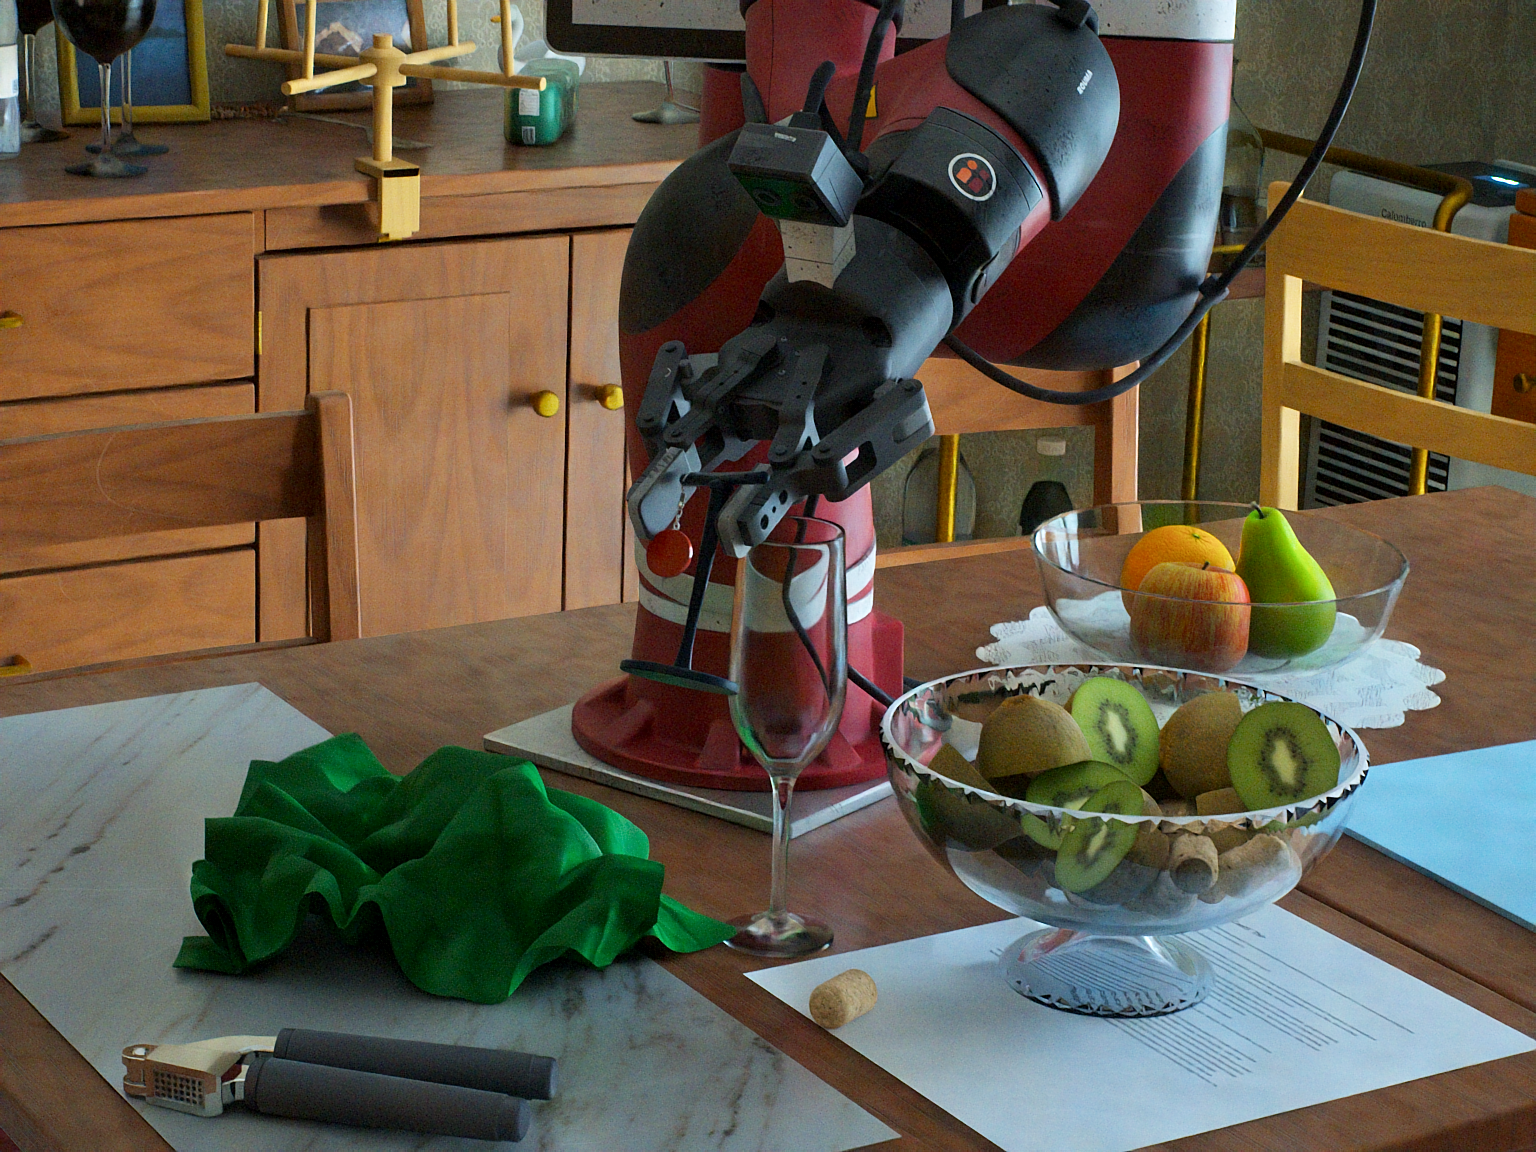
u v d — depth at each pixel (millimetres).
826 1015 1703
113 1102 1602
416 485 3461
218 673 2197
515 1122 1552
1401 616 2411
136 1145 1561
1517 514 2680
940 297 1554
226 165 3384
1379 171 4165
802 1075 1656
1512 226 4063
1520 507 2700
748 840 1953
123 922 1803
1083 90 1623
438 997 1727
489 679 2206
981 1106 1631
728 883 1890
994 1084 1655
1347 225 3434
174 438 2473
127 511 2469
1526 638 2373
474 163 3445
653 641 2045
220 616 3391
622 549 3608
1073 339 1892
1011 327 1887
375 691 2175
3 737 2065
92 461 2445
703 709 2027
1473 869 1940
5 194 3200
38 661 3306
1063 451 4273
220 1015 1697
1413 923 1872
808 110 1518
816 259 1526
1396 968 1809
